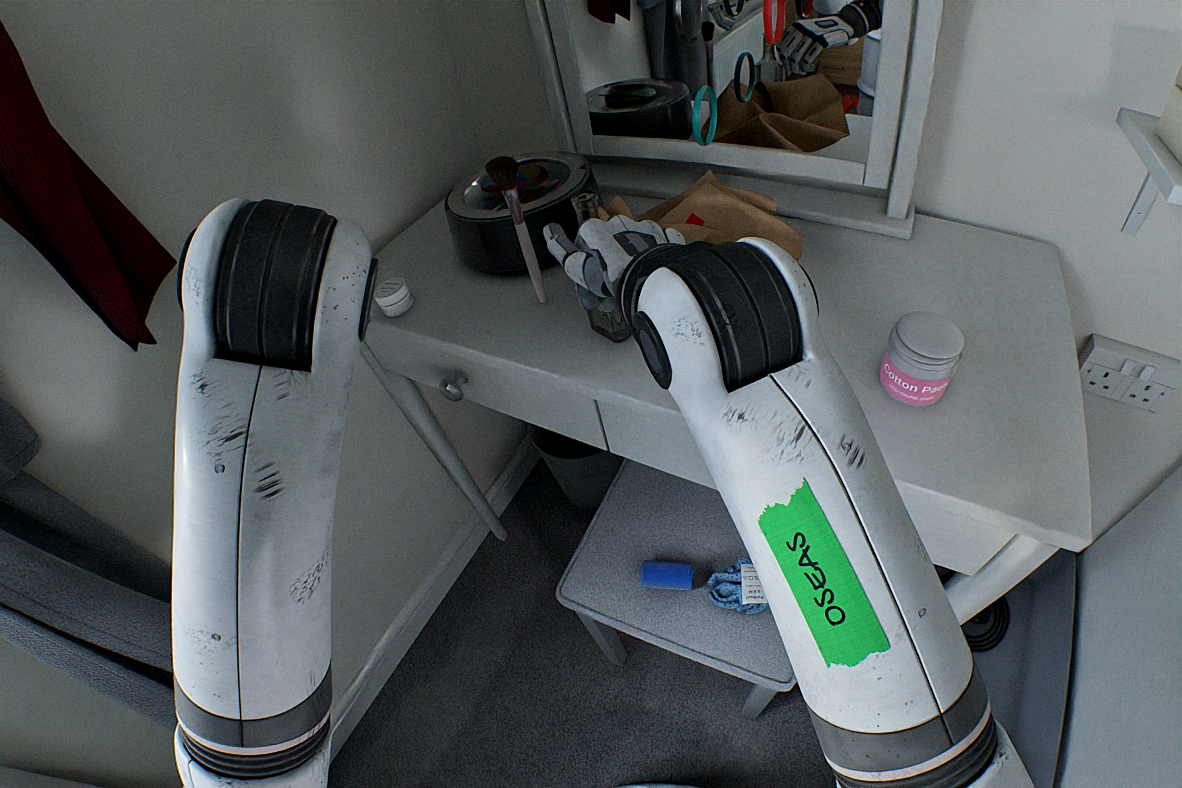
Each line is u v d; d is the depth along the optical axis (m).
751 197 0.564
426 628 1.123
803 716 0.871
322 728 0.208
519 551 1.220
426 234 0.752
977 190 0.535
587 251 0.348
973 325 0.449
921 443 0.380
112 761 0.522
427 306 0.621
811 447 0.185
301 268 0.169
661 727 0.910
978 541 0.378
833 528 0.177
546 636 1.072
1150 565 0.582
